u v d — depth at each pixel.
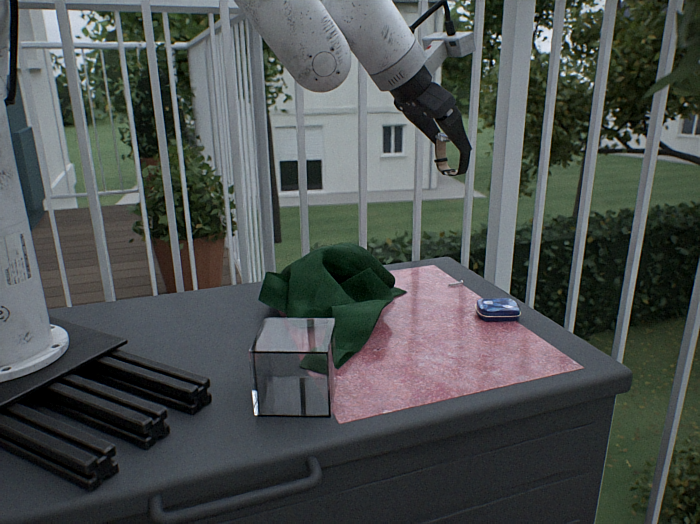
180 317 0.787
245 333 0.737
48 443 0.476
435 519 0.618
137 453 0.508
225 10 0.808
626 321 0.824
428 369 0.644
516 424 0.618
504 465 0.628
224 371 0.645
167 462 0.496
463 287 0.884
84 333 0.662
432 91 0.707
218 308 0.816
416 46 0.686
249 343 0.710
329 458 0.525
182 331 0.745
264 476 0.505
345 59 0.619
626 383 0.640
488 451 0.614
